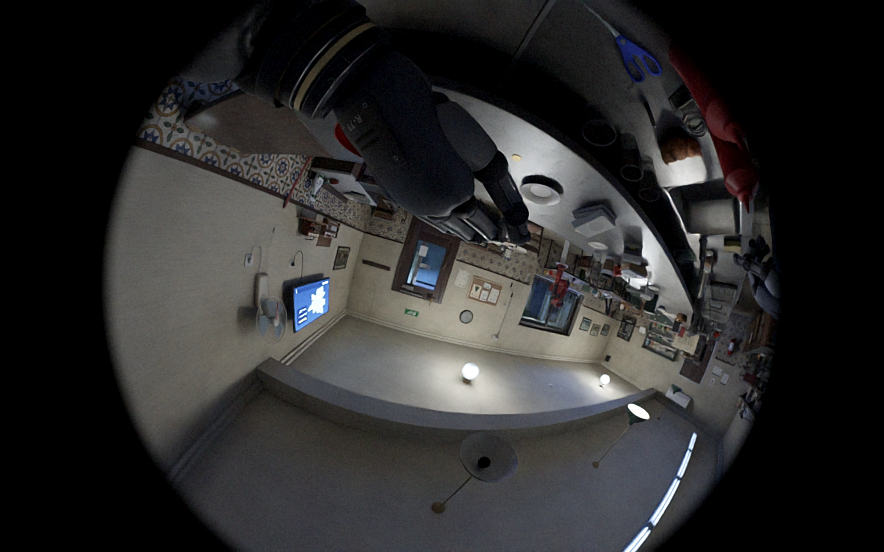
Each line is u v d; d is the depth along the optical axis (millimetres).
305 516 302
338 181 1432
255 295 984
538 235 3926
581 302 4417
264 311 966
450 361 3102
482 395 2305
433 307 3845
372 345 2787
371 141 70
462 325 3985
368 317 3669
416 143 68
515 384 2789
